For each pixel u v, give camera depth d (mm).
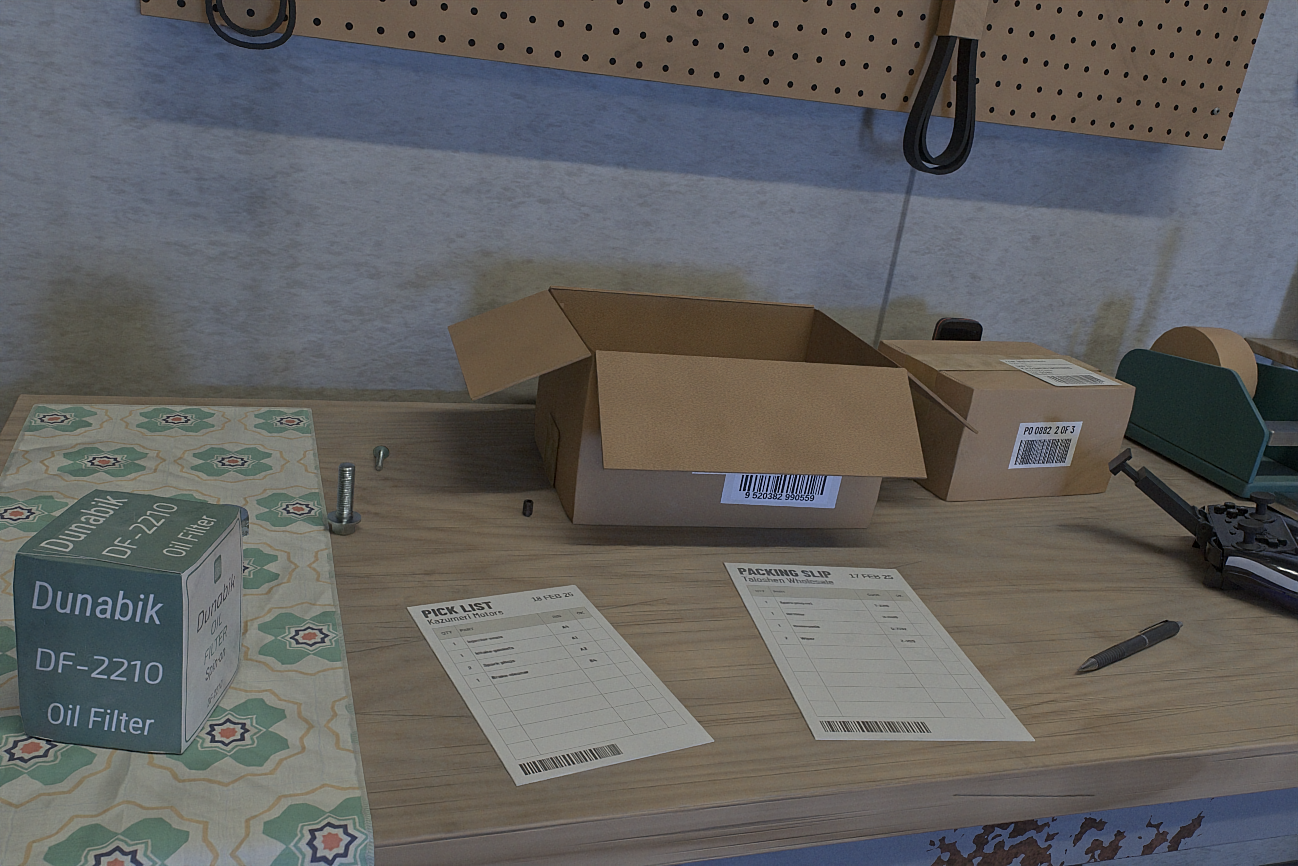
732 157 1141
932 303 1282
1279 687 788
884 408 875
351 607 718
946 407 924
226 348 1052
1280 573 888
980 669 753
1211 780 711
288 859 512
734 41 1043
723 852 601
